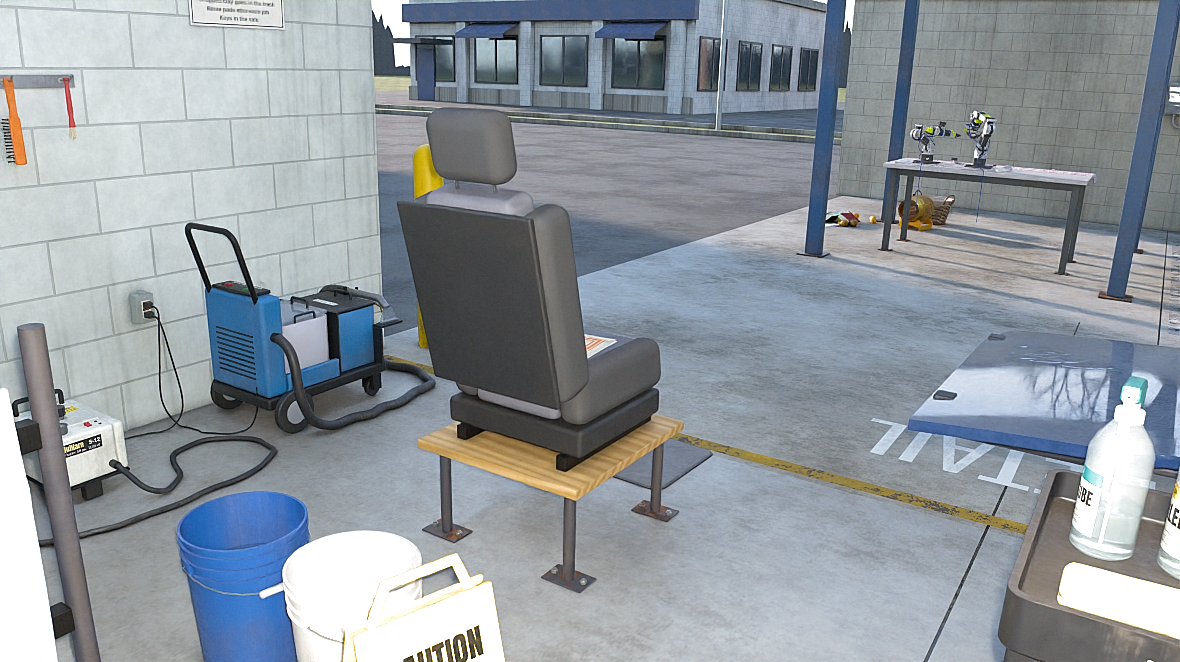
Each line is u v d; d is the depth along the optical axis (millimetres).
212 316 3568
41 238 3127
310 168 4080
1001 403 1700
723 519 2986
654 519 2974
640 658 2261
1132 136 9377
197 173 3603
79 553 1636
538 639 2327
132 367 3515
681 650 2297
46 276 3166
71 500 1608
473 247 2303
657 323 5292
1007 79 9932
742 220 9107
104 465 2987
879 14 10536
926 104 10480
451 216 2295
